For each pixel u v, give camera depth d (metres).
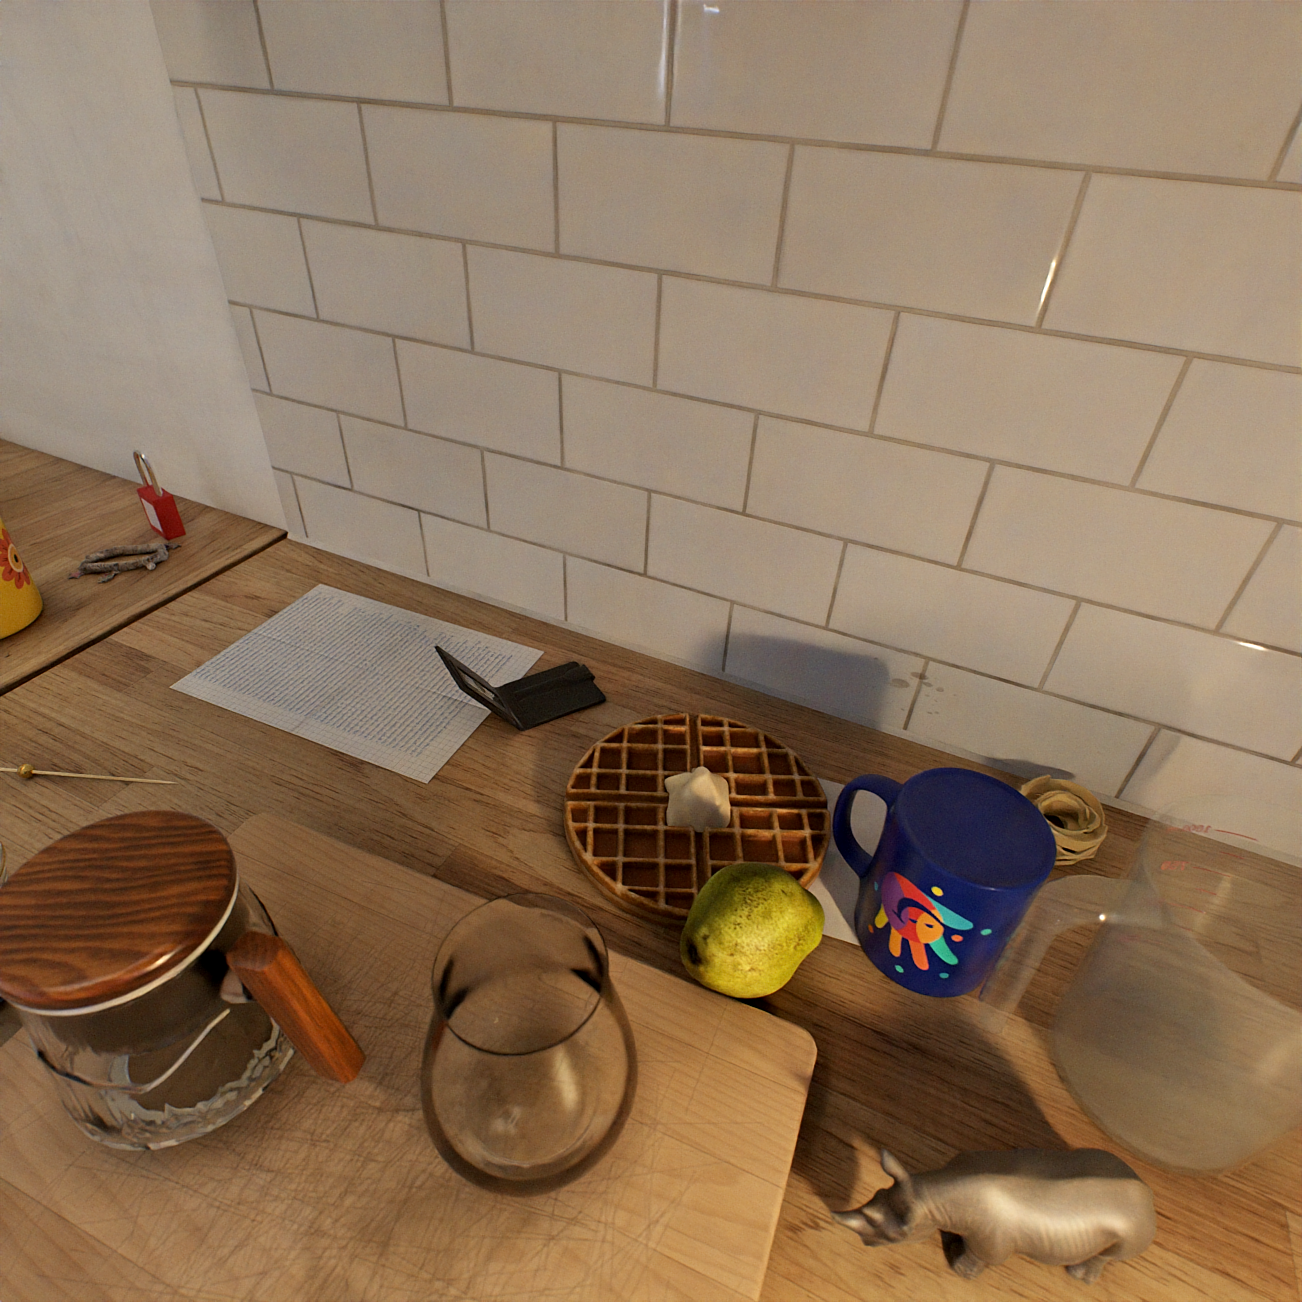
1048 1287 0.334
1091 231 0.392
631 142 0.461
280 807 0.521
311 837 0.476
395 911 0.438
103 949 0.282
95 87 0.614
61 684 0.607
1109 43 0.353
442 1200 0.330
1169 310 0.396
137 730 0.572
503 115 0.485
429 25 0.475
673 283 0.495
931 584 0.530
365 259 0.584
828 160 0.424
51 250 0.736
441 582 0.740
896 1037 0.417
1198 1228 0.354
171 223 0.656
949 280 0.430
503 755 0.569
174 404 0.780
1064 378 0.432
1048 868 0.386
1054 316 0.418
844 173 0.424
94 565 0.732
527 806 0.532
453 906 0.443
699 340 0.508
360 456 0.697
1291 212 0.358
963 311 0.435
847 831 0.485
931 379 0.461
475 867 0.491
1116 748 0.537
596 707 0.616
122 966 0.278
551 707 0.608
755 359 0.499
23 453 0.924
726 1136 0.355
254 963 0.297
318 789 0.535
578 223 0.501
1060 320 0.418
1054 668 0.525
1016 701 0.550
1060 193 0.389
